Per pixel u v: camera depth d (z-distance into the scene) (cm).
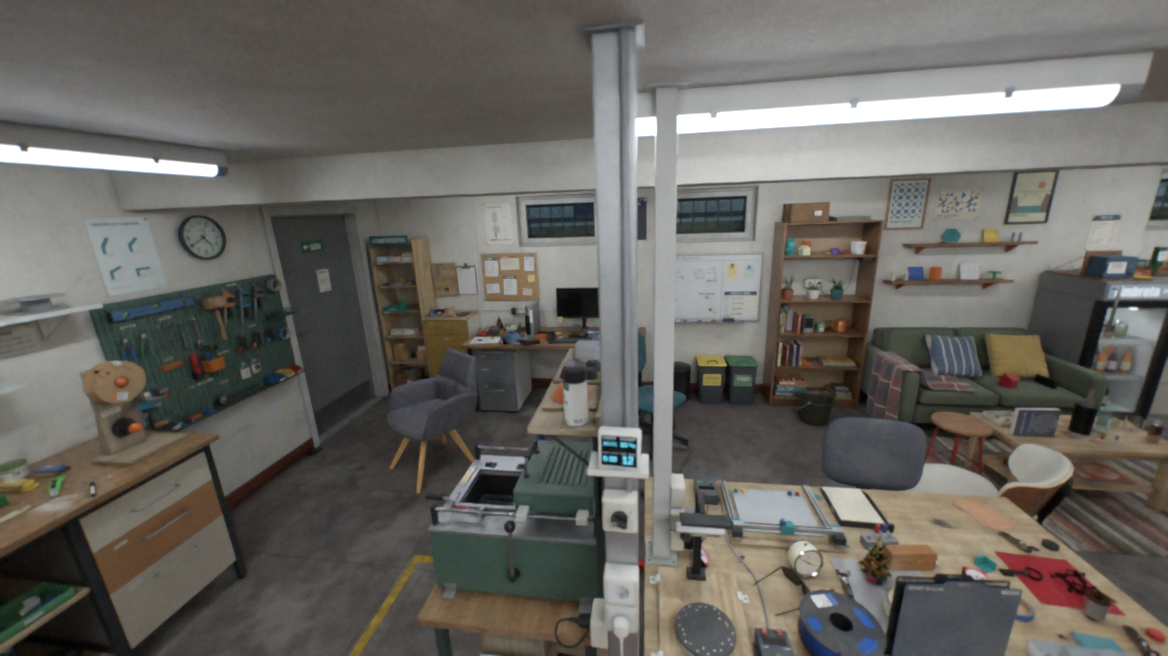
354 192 215.1
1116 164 166.0
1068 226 372.2
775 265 402.6
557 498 138.3
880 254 400.2
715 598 134.4
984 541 153.9
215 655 199.1
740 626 125.2
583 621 115.0
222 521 228.9
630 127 78.8
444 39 77.5
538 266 452.3
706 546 156.5
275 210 335.7
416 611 217.3
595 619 112.2
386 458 356.1
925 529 160.5
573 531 138.1
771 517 167.1
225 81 95.8
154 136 151.6
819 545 153.5
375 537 268.7
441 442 377.8
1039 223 374.9
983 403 338.0
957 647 110.5
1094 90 103.3
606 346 90.6
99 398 197.0
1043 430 274.3
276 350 335.9
